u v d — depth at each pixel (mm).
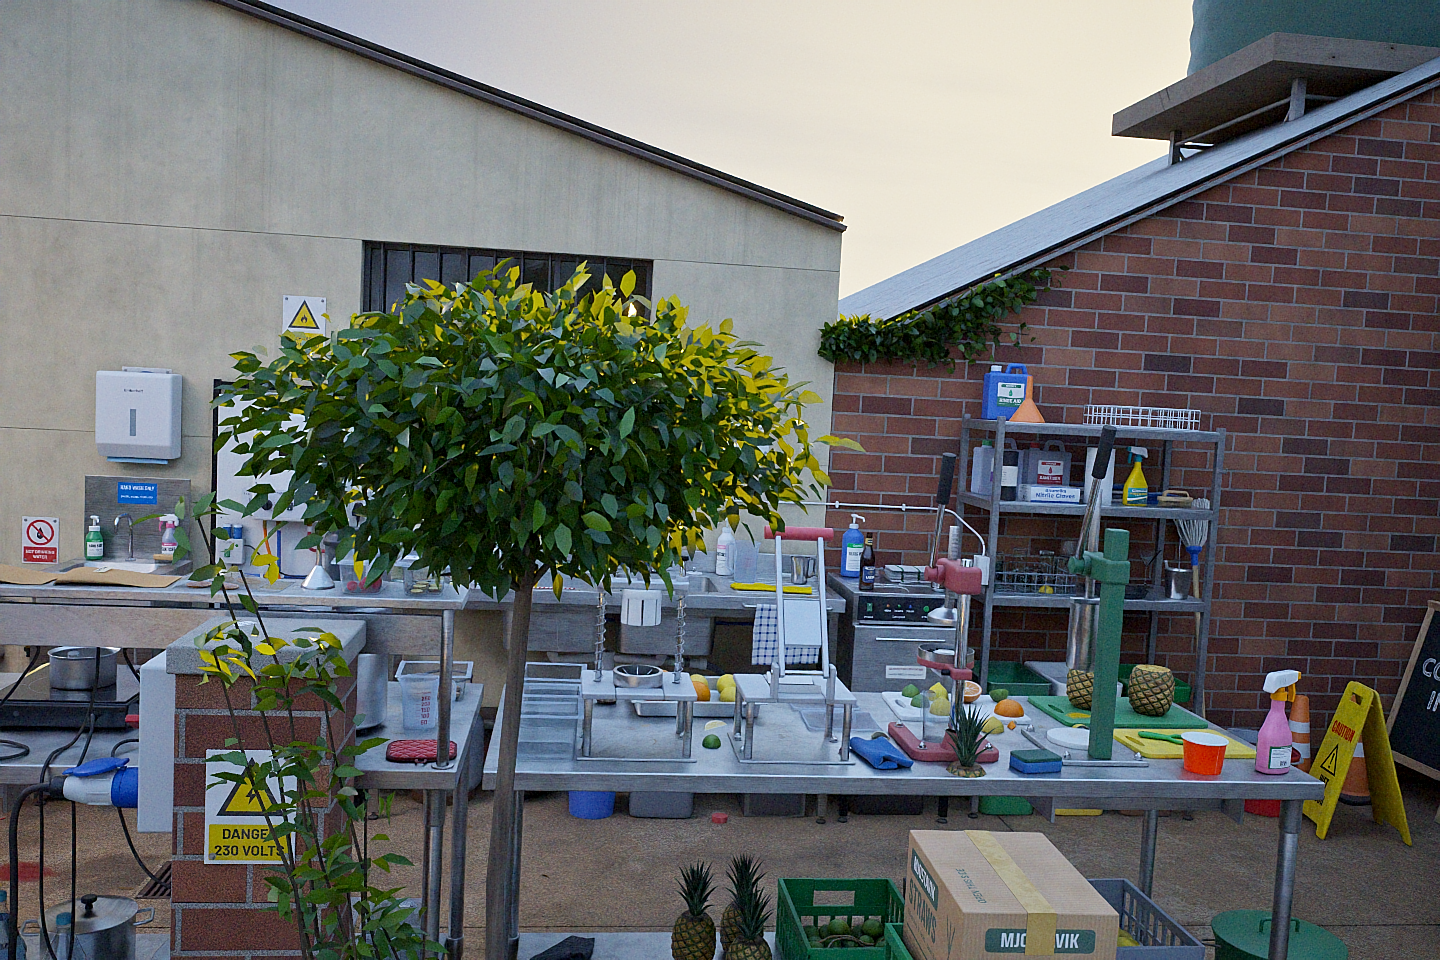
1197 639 5253
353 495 1819
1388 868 4554
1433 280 5466
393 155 4875
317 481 1488
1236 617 5488
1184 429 4894
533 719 2743
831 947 3006
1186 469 5399
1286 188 5345
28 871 3878
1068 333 5280
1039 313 5256
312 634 2140
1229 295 5354
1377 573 5554
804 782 2443
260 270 4851
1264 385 5410
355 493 1817
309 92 4816
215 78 4769
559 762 2441
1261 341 5391
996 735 2818
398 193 4890
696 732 2709
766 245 5088
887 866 4309
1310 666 5552
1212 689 5503
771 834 4563
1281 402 5427
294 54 4798
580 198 4979
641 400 1414
